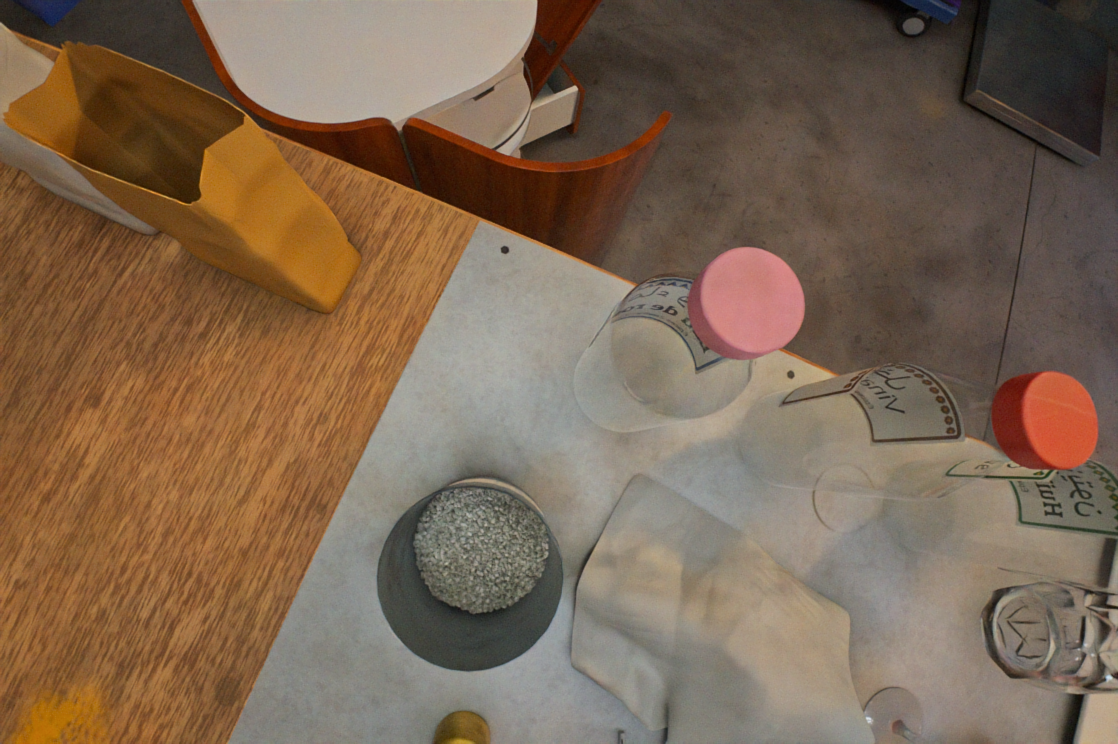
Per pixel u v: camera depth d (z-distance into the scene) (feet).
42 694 1.138
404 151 2.369
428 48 2.310
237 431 1.308
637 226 4.508
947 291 4.687
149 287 1.355
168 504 1.257
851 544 1.395
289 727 1.184
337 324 1.385
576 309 1.451
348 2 2.325
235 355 1.344
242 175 0.851
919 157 4.952
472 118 3.118
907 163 4.922
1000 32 5.093
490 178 2.286
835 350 4.461
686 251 4.505
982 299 4.711
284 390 1.339
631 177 2.475
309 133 2.101
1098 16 5.384
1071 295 4.832
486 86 2.344
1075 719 1.352
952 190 4.917
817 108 4.939
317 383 1.351
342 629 1.241
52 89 0.778
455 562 1.252
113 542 1.225
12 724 1.117
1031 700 1.352
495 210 2.585
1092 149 4.911
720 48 4.968
